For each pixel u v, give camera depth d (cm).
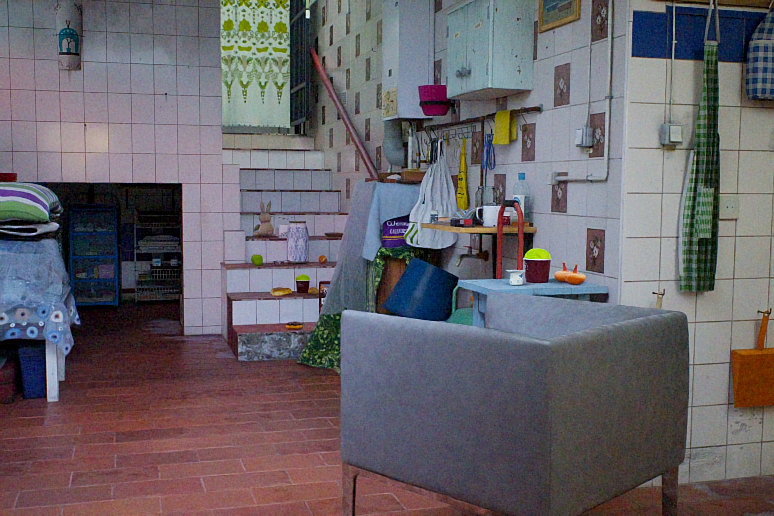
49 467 335.4
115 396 448.6
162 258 818.2
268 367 522.8
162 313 739.5
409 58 483.2
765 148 318.8
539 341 200.2
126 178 612.0
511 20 365.0
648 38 301.9
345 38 682.5
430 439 223.3
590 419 209.3
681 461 248.4
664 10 302.7
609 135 312.6
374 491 311.6
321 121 771.8
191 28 615.2
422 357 223.6
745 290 321.8
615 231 309.9
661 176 308.0
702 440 322.4
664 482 253.0
